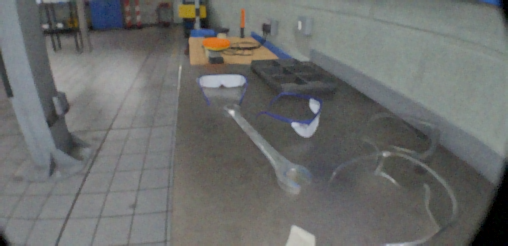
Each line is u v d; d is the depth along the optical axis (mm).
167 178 1612
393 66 651
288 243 284
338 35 900
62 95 1563
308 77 833
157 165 1728
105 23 7147
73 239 1137
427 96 547
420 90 567
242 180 401
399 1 608
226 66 991
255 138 497
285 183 380
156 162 1758
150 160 1775
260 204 356
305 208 350
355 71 793
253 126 561
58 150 1575
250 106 657
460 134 450
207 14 6783
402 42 613
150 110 2501
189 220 326
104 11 7005
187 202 355
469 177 395
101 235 1182
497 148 376
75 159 1634
